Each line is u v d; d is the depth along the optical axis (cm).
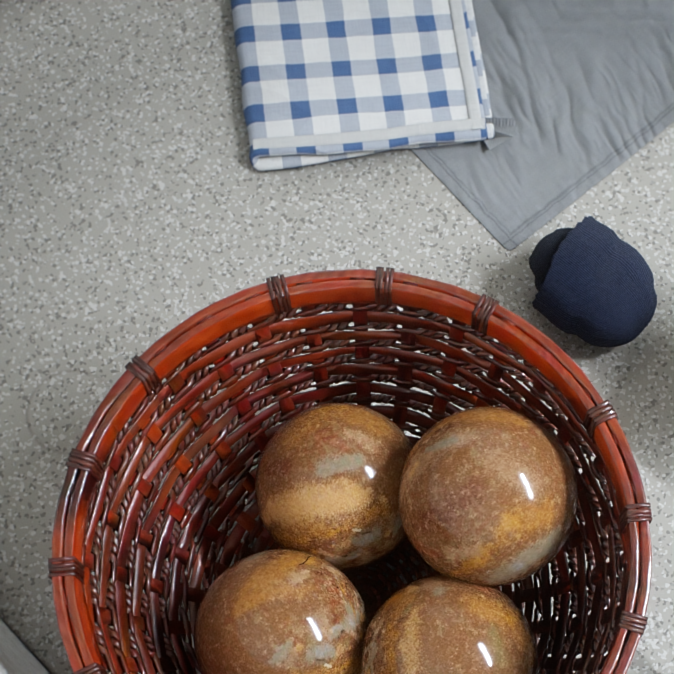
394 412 70.0
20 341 74.9
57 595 55.1
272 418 68.9
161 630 65.4
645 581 56.2
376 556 65.2
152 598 65.5
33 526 71.8
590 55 81.4
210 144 78.9
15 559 71.3
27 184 77.7
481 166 79.0
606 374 75.5
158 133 79.0
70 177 77.9
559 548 61.5
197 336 59.0
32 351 74.7
